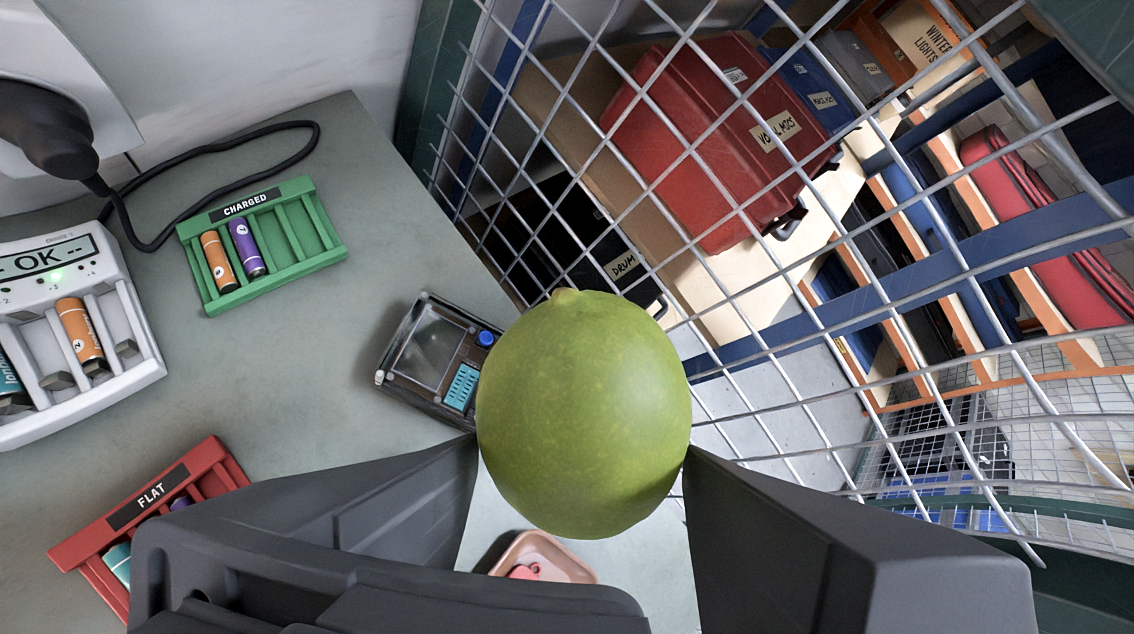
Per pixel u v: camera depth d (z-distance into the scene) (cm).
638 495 9.2
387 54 37.6
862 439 191.6
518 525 31.4
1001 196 114.2
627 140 47.2
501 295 37.1
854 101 17.8
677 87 39.5
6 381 19.3
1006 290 132.3
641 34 66.3
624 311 9.9
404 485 7.2
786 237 48.9
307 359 29.4
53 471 20.3
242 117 31.8
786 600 5.3
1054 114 35.4
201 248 27.4
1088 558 20.7
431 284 35.0
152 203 27.5
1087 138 27.5
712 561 8.4
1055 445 163.4
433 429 31.4
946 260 24.0
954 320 141.0
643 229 46.3
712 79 42.9
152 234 26.9
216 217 28.3
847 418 190.9
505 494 10.4
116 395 21.8
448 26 33.2
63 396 20.8
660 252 46.2
